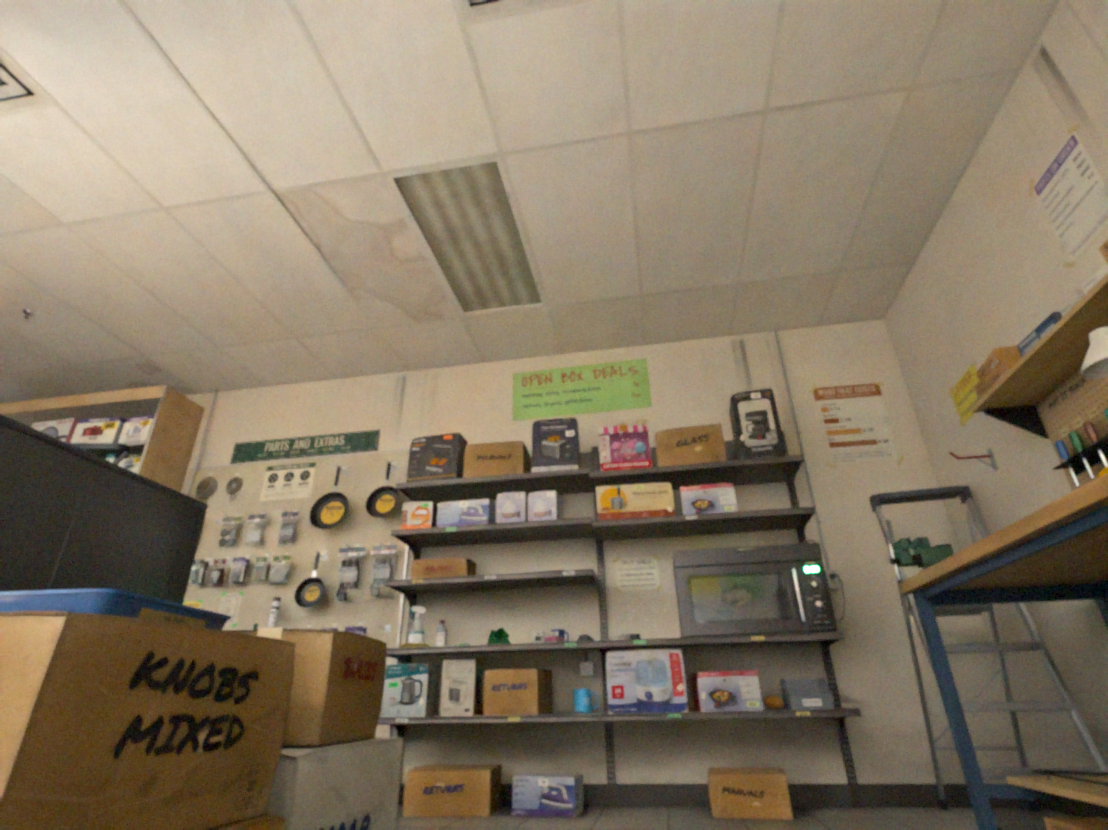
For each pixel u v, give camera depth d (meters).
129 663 0.682
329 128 2.667
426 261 3.474
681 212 3.158
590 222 3.212
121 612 0.742
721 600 3.389
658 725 3.223
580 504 3.858
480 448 3.702
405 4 2.202
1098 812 2.424
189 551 1.501
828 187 3.022
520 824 2.651
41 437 1.158
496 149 2.780
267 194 3.000
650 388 4.146
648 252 3.433
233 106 2.565
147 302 3.767
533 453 3.623
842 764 3.004
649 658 2.994
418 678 3.174
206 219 3.143
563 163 2.860
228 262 3.445
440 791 2.911
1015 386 2.404
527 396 4.286
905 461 3.619
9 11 2.200
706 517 3.238
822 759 3.028
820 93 2.555
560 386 4.275
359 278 3.599
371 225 3.213
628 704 2.921
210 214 3.112
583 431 4.088
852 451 3.701
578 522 3.351
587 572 3.220
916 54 2.408
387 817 1.195
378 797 1.171
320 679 1.080
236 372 4.560
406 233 3.270
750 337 4.187
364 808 1.122
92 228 3.187
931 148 2.821
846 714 2.726
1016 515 2.792
